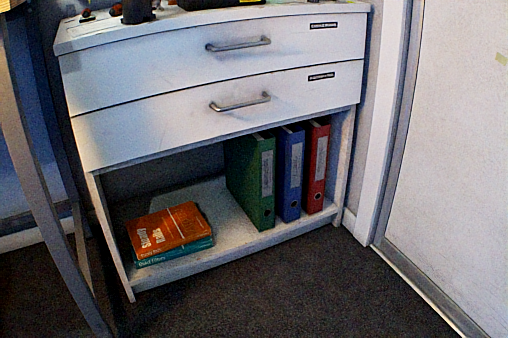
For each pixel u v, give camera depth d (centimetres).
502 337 73.4
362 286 105.8
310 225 125.9
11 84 45.6
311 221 120.1
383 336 90.1
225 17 72.0
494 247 74.3
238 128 87.7
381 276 108.6
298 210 116.7
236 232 114.6
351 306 99.8
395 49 84.7
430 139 87.5
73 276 67.4
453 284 89.4
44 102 93.6
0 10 36.8
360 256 116.3
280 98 89.0
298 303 101.8
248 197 114.8
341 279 108.7
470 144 75.9
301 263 114.9
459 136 78.4
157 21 65.9
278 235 115.7
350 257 116.2
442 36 74.3
